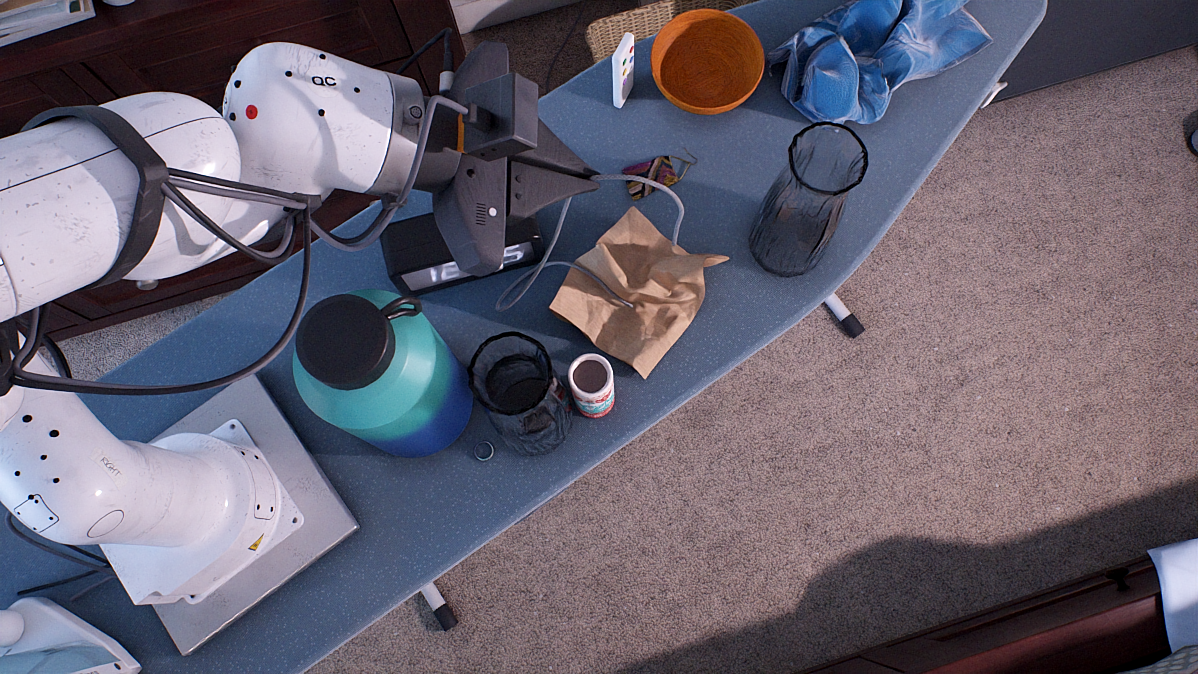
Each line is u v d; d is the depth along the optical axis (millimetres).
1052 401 1689
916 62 966
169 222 465
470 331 941
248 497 810
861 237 962
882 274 1759
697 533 1635
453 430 870
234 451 821
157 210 451
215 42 1034
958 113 999
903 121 997
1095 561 1612
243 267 1598
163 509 704
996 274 1756
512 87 537
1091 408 1685
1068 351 1714
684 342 935
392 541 886
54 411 635
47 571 883
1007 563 1614
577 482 1663
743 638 1587
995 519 1634
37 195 416
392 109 547
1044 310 1736
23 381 451
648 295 906
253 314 949
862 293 1750
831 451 1671
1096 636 1165
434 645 1591
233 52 1071
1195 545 1204
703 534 1635
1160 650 1161
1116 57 1793
